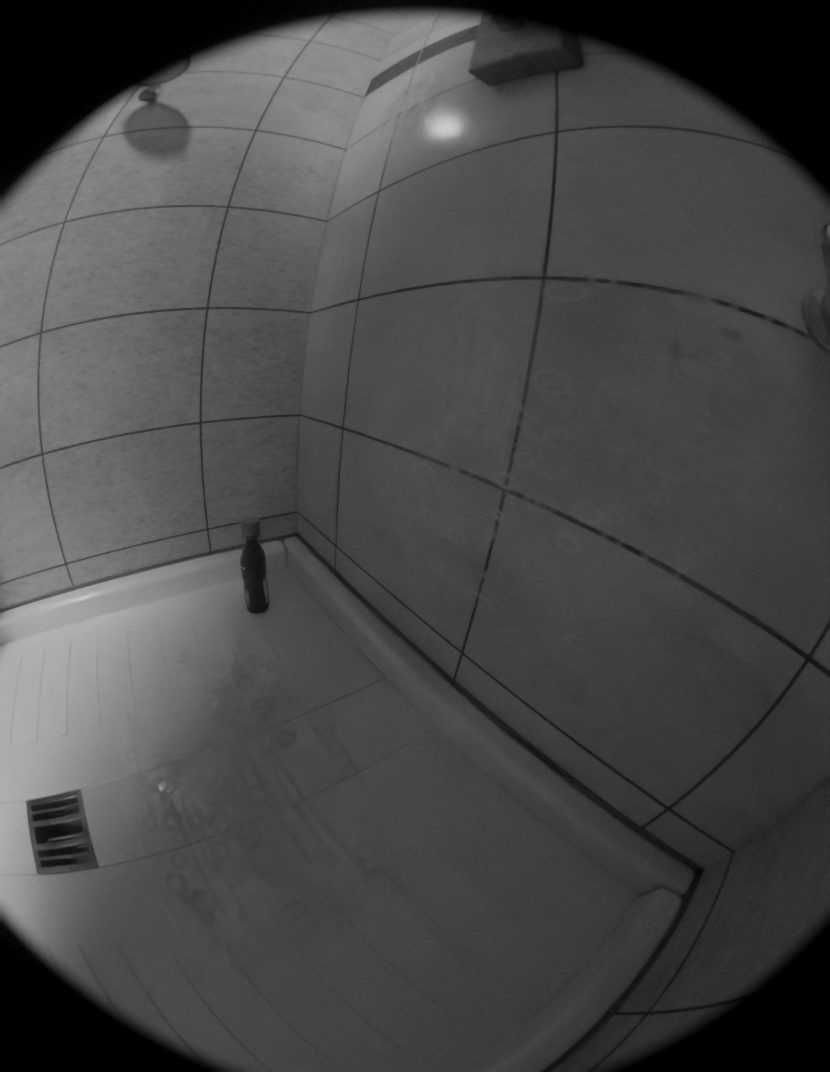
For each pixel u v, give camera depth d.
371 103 0.235
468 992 0.124
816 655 0.120
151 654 0.417
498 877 0.242
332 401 0.513
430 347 0.338
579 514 0.264
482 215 0.233
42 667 0.307
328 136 0.289
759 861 0.103
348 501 0.534
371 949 0.164
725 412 0.155
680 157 0.071
